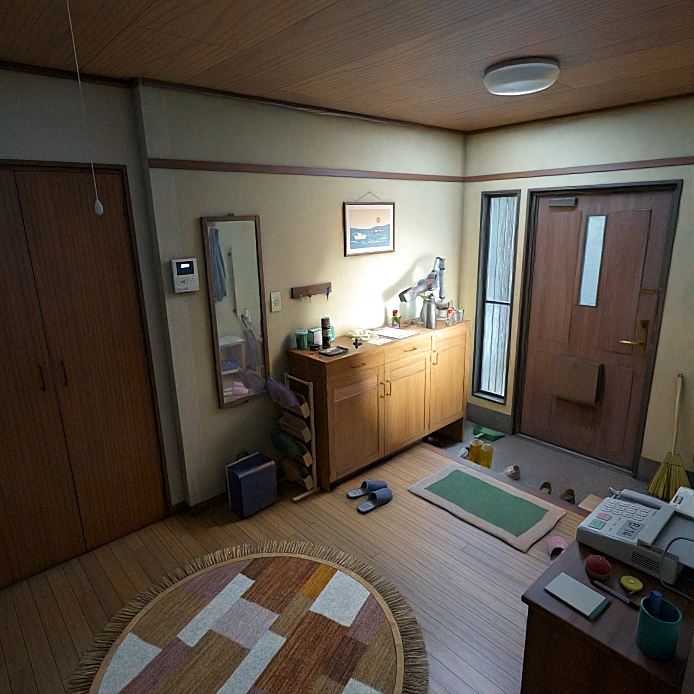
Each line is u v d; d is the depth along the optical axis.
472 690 1.745
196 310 2.605
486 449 3.543
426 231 3.791
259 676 1.815
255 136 2.655
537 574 2.295
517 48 1.939
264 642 1.959
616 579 1.260
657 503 1.450
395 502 2.899
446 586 2.236
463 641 1.946
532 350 3.908
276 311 2.960
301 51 1.911
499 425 4.192
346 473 3.082
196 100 2.403
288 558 2.439
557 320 3.699
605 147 3.165
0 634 2.034
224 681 1.799
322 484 3.059
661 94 2.784
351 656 1.888
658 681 0.997
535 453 3.808
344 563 2.394
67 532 2.441
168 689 1.774
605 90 2.658
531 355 3.923
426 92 2.604
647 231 3.135
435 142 3.673
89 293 2.310
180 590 2.247
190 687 1.779
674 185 2.953
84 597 2.224
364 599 2.166
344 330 3.381
